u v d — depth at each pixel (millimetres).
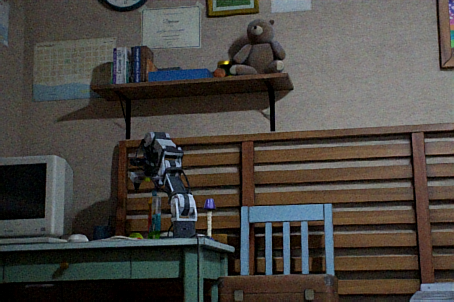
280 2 3543
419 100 3347
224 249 3001
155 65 3602
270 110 3412
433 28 3393
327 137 3355
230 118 3489
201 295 2686
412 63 3381
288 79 3287
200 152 3486
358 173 3311
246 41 3541
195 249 2690
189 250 2693
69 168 3201
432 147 3280
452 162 3274
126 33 3659
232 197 3389
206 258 2875
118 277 2740
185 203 2776
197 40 3585
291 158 3381
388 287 3177
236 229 3392
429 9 3411
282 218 3186
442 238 3184
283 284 2719
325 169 3342
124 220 3441
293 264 3270
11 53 3619
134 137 3557
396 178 3279
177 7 3633
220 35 3570
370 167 3308
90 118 3614
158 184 3178
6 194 3030
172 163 2929
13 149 3586
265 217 3201
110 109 3604
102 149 3575
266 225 3193
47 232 2972
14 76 3635
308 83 3451
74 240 2782
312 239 3280
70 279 2771
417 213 3197
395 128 3297
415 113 3340
